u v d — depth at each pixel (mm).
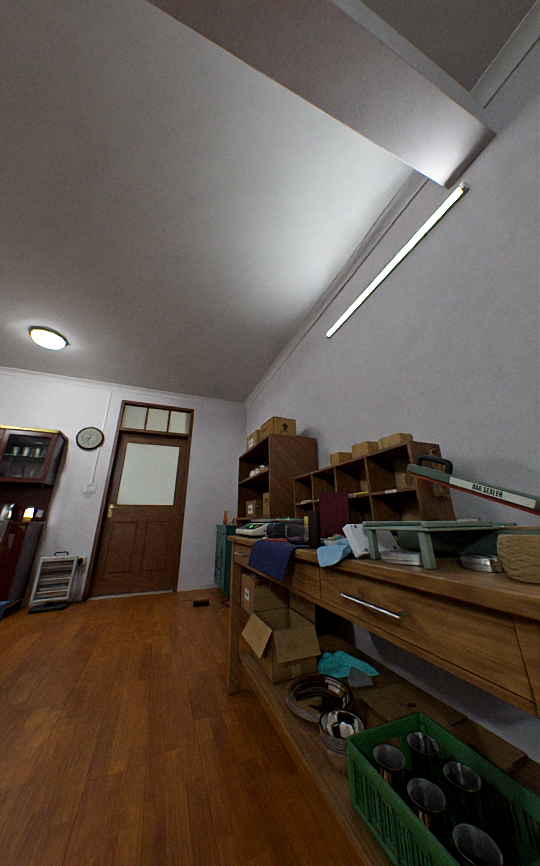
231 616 1483
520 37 1099
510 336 1047
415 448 1062
